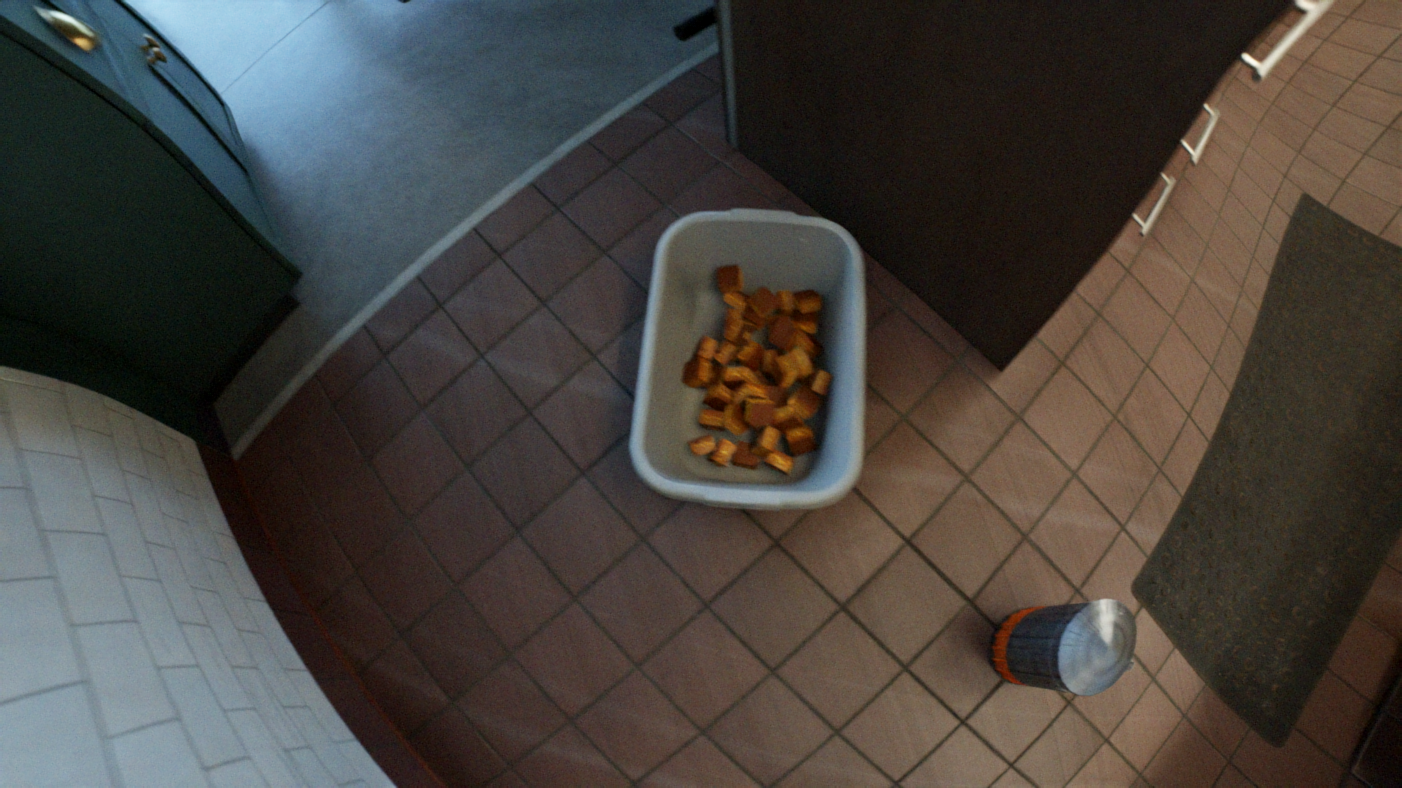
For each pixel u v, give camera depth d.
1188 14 0.396
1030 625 0.908
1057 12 0.537
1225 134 1.393
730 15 1.026
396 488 1.198
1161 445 1.122
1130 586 1.038
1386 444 1.045
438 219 1.396
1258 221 1.286
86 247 0.746
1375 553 0.972
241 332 1.224
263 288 1.204
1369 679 0.901
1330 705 0.889
